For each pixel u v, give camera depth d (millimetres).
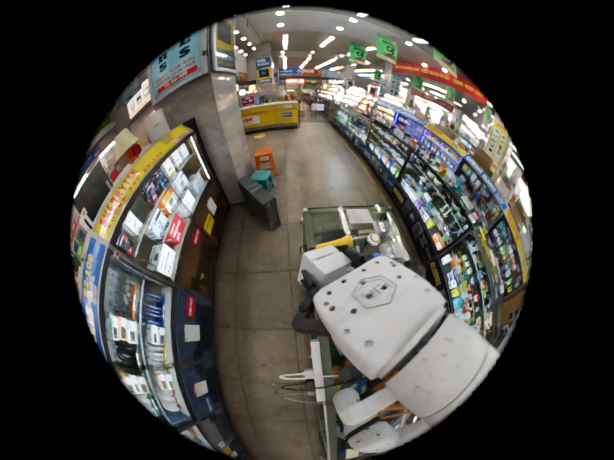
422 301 78
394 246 571
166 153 628
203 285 1184
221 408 517
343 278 141
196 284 1072
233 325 1176
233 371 901
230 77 812
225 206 1843
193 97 621
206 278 1262
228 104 1025
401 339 62
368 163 2633
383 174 2162
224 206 1811
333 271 190
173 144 686
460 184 897
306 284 183
